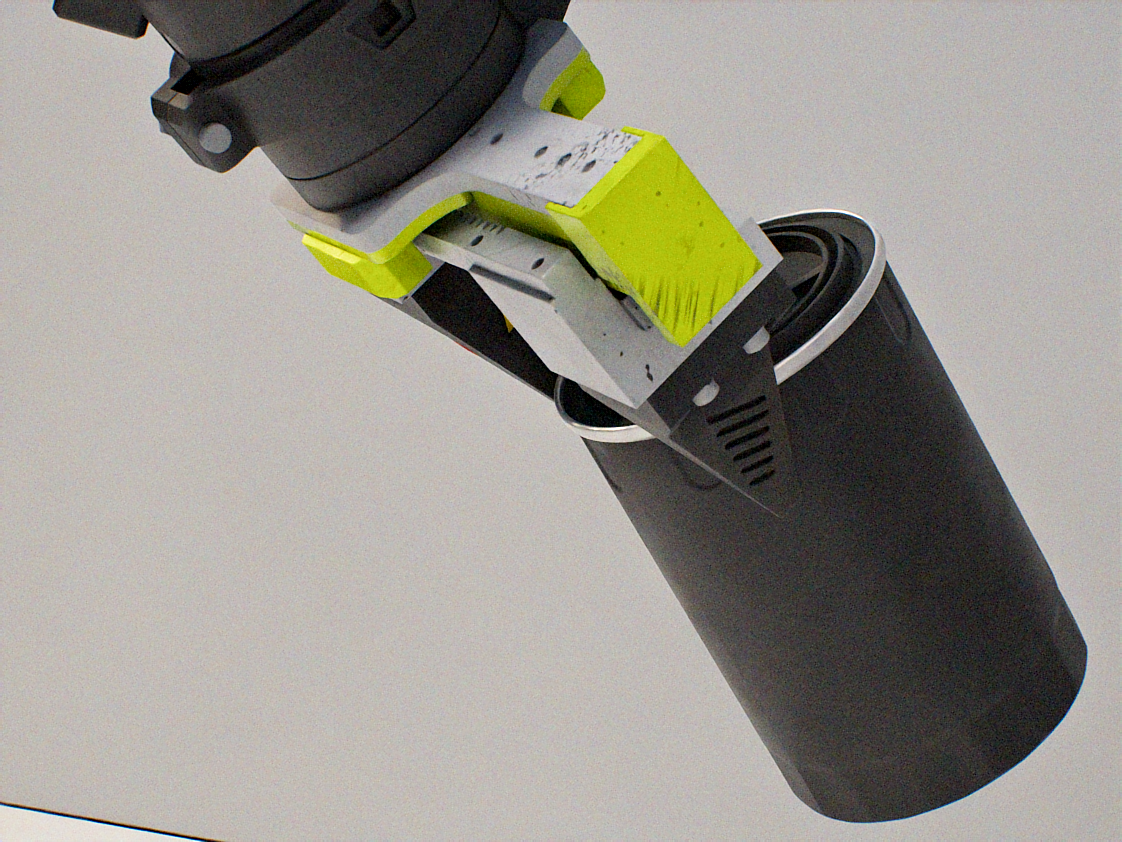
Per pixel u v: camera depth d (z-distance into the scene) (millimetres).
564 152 548
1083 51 867
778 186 917
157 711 1057
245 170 1001
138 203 1023
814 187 911
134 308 1031
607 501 962
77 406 1049
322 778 1031
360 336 993
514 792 997
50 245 1042
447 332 664
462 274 660
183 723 1053
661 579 959
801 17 904
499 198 564
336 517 1009
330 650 1020
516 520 979
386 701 1014
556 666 982
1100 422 884
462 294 661
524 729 991
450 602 995
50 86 1030
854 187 906
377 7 569
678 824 972
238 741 1044
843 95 902
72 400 1050
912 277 903
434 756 1009
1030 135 878
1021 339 891
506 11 596
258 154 998
